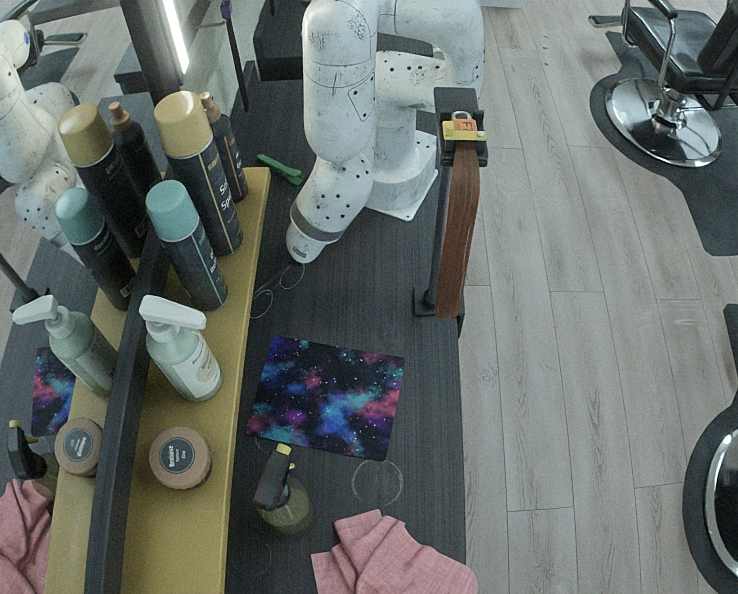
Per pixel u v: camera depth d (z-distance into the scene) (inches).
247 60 46.33
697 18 79.60
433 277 33.03
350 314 35.51
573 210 81.53
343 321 35.28
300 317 35.49
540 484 61.52
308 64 23.24
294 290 36.50
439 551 28.06
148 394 26.04
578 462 62.57
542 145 88.52
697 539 55.86
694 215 80.72
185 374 23.27
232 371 26.62
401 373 33.35
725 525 55.13
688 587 53.23
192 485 22.58
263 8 50.18
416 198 39.20
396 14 23.47
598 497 60.21
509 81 97.11
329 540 28.54
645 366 68.40
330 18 21.28
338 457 30.94
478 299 74.23
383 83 31.36
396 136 34.66
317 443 31.30
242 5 43.15
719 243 77.69
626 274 75.62
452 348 34.15
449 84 28.69
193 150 23.48
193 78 33.10
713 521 55.83
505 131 90.20
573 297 73.98
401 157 36.35
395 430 31.67
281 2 54.82
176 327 21.85
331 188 27.67
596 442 63.69
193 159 23.85
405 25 23.81
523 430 65.00
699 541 55.70
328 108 24.24
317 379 33.28
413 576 26.83
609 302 73.42
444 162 20.63
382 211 39.30
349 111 24.39
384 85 31.41
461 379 68.63
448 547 28.16
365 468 30.58
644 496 59.75
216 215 27.19
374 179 37.12
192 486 22.63
